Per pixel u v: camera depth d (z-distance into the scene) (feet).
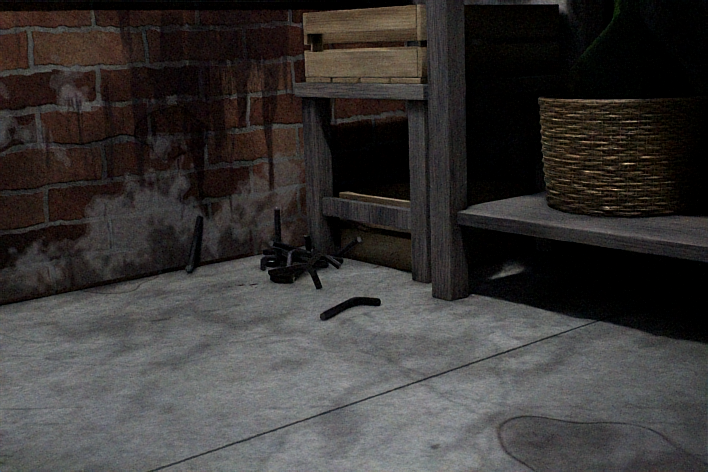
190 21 6.958
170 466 3.787
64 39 6.377
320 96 6.986
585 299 5.980
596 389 4.454
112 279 6.799
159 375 4.852
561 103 5.628
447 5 5.716
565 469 3.642
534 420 4.118
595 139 5.535
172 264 7.092
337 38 7.272
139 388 4.675
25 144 6.291
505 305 5.907
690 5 6.461
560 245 7.366
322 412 4.290
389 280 6.626
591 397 4.358
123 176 6.762
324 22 6.912
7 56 6.151
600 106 5.468
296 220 7.776
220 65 7.158
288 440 3.998
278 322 5.711
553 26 7.069
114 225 6.761
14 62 6.184
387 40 7.591
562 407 4.252
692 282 6.297
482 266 6.941
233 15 7.180
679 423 4.034
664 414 4.135
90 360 5.126
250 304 6.131
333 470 3.702
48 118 6.369
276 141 7.562
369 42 7.481
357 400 4.419
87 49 6.486
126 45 6.663
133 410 4.391
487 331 5.394
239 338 5.423
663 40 6.647
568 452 3.790
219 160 7.249
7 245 6.292
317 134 7.155
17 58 6.193
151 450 3.945
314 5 7.643
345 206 7.059
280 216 7.670
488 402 4.340
